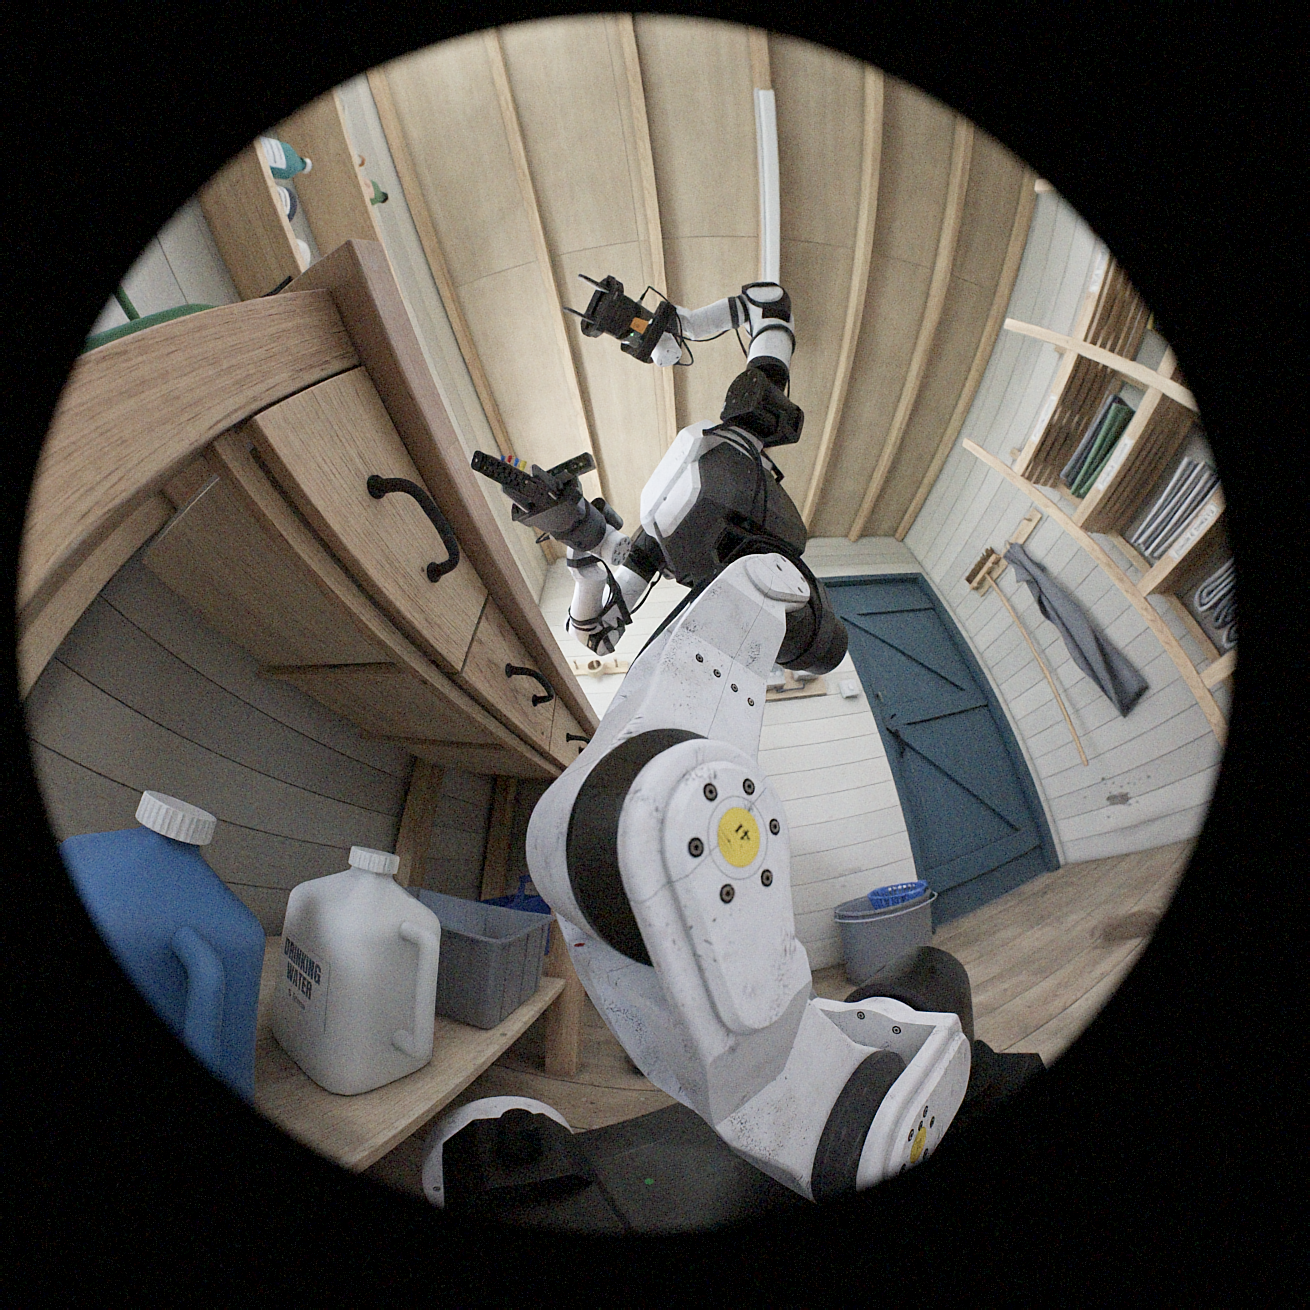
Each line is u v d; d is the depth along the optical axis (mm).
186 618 288
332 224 314
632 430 1589
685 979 91
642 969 141
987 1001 237
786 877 131
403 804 781
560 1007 439
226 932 79
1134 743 402
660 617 1900
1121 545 467
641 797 136
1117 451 314
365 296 136
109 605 155
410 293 743
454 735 532
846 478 1736
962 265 591
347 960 166
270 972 188
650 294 1020
